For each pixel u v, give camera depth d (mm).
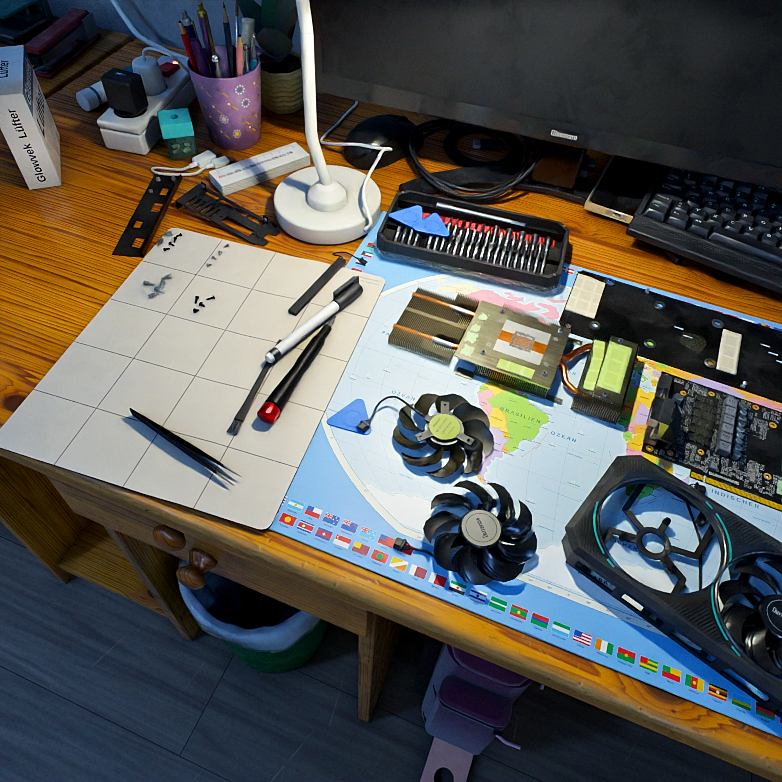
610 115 620
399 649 1159
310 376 584
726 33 539
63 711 1076
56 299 635
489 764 1054
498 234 706
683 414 576
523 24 583
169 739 1057
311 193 696
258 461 528
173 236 697
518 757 1062
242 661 1120
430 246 674
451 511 510
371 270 677
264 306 638
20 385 570
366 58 654
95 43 1000
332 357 599
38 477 1036
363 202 686
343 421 556
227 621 1154
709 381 603
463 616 461
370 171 714
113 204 729
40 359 588
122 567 1161
